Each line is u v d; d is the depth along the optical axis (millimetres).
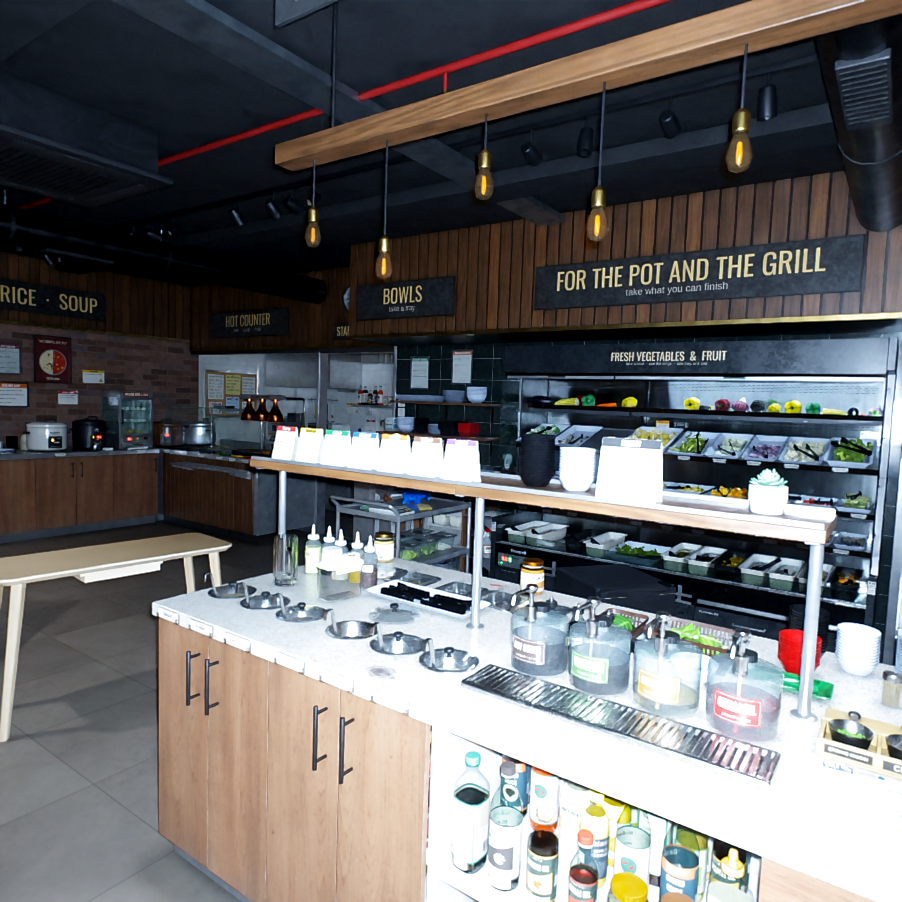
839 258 3724
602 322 4584
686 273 4219
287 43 2588
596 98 2956
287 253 6393
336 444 2173
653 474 1573
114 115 3322
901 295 3581
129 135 3392
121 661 3759
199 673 1984
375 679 1569
